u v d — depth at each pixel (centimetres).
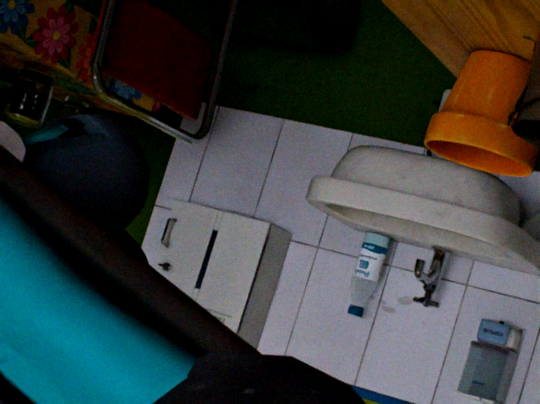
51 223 5.8
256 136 334.7
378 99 322.6
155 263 323.7
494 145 153.6
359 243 314.5
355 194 272.6
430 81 317.6
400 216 266.8
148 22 243.9
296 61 335.8
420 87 318.4
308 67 333.8
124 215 9.3
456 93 158.8
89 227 5.8
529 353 289.2
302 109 331.5
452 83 314.8
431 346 300.0
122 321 5.5
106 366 5.3
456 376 295.5
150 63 245.2
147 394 5.3
